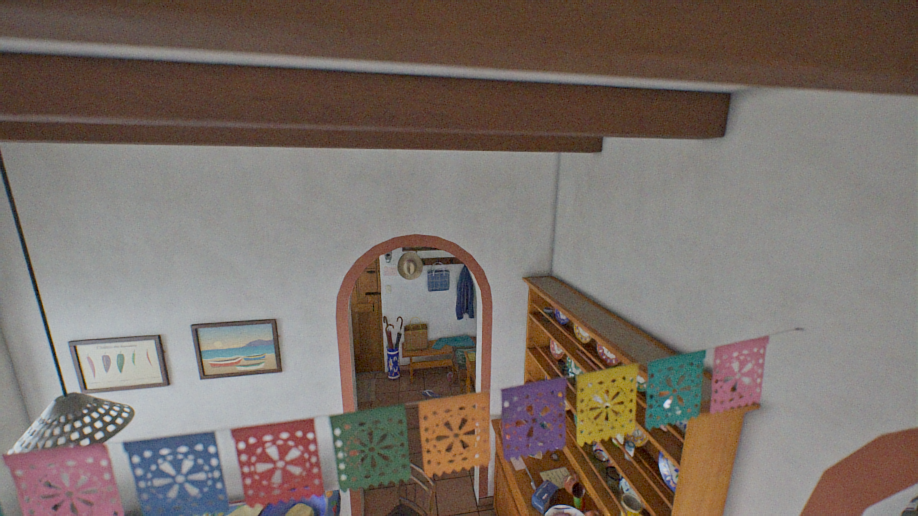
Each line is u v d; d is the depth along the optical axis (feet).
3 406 6.191
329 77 2.867
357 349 14.995
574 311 5.759
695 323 4.134
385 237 7.127
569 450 6.101
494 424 8.198
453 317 15.450
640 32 1.297
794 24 1.406
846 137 2.691
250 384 7.268
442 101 3.072
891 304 2.476
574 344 6.306
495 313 7.970
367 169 6.775
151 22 1.050
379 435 2.511
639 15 1.282
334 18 1.105
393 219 7.078
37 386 6.522
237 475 7.655
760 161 3.333
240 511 6.321
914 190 2.347
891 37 1.504
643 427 4.194
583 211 6.544
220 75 2.724
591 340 6.306
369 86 2.937
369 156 6.731
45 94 2.550
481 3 1.175
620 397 2.835
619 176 5.451
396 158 6.831
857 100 2.620
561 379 2.672
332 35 1.141
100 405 4.389
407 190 7.004
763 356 3.025
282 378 7.368
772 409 3.302
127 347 6.638
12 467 2.106
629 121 3.437
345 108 2.940
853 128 2.648
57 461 2.146
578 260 6.789
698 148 4.011
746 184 3.474
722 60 1.391
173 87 2.685
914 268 2.359
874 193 2.544
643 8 1.279
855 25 1.459
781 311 3.194
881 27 1.484
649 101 3.431
